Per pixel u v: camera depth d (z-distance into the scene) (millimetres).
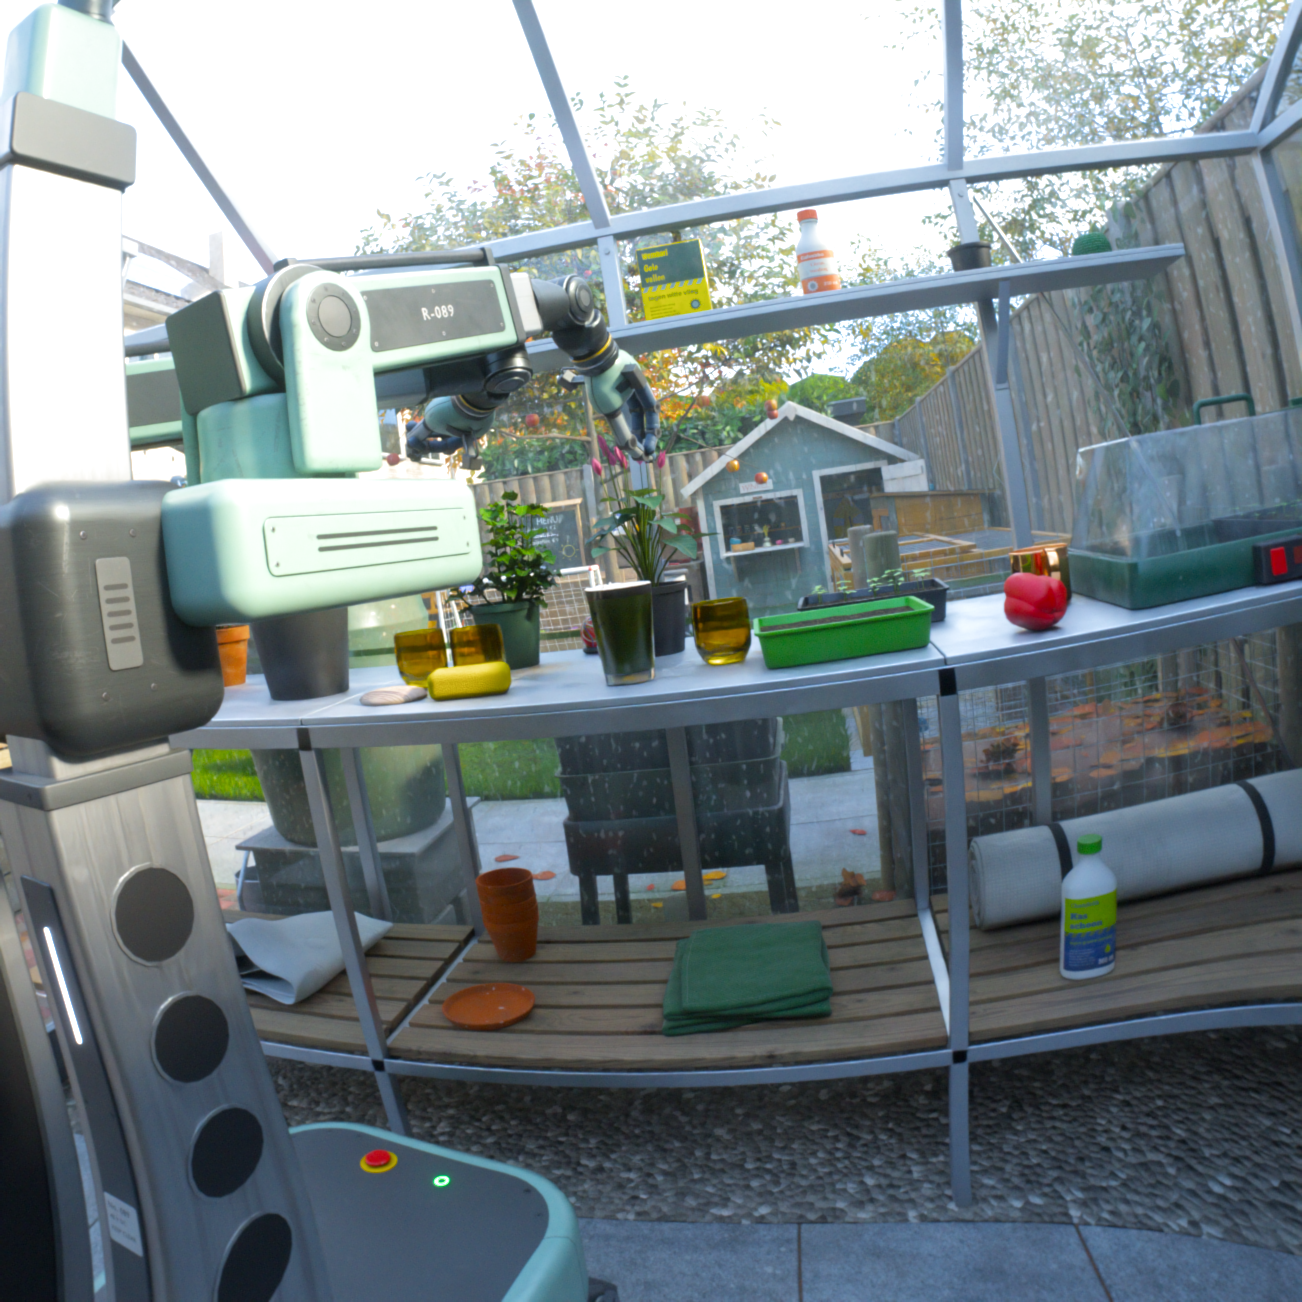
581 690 1186
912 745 1477
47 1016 1709
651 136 5019
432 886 1974
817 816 2881
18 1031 657
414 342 830
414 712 1163
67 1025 454
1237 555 996
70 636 471
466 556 732
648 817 1862
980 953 1200
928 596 1293
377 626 1997
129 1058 440
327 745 1190
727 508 9799
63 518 479
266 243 1721
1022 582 1056
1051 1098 1133
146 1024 459
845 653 1115
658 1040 1134
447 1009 1280
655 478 10352
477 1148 1259
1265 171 1390
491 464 11546
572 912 2366
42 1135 649
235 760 4653
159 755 532
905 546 4227
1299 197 1533
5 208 492
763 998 1141
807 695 1051
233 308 671
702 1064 1067
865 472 9670
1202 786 1499
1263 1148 968
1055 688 3808
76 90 719
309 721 1197
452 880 2085
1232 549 999
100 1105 444
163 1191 431
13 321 490
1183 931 1073
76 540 485
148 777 516
